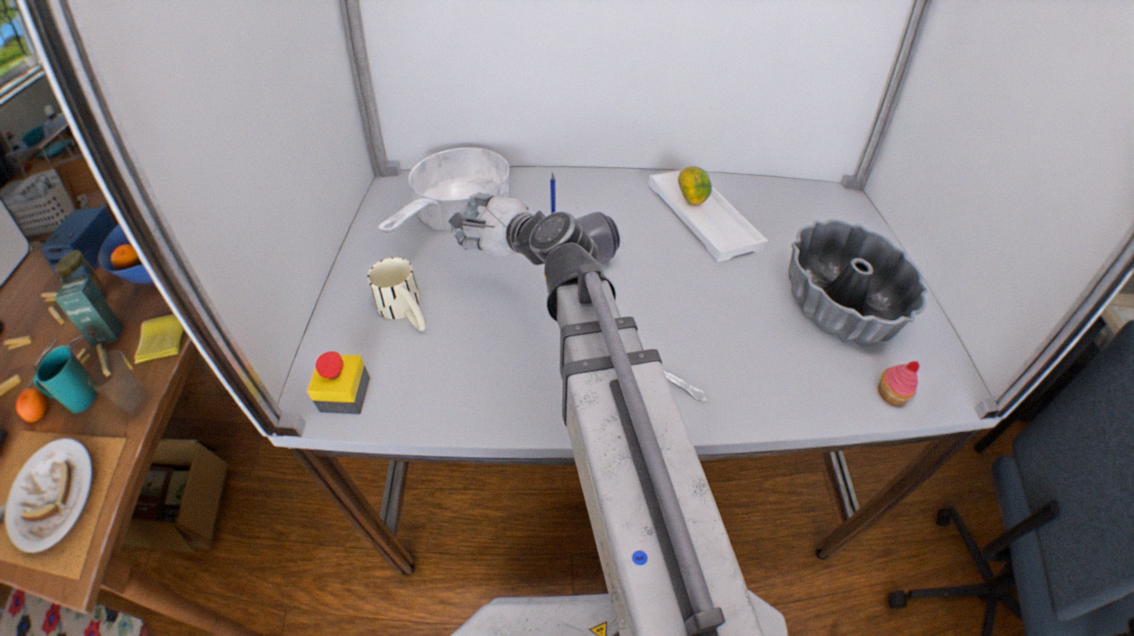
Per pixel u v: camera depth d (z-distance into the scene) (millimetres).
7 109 2618
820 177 1182
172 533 1061
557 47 955
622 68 991
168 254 422
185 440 1218
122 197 365
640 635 326
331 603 1143
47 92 3043
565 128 1093
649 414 456
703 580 328
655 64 984
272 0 595
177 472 1282
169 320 783
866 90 1002
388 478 1182
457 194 1070
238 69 547
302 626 1090
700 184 1000
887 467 1455
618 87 1023
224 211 558
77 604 443
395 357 775
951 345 824
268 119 643
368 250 948
